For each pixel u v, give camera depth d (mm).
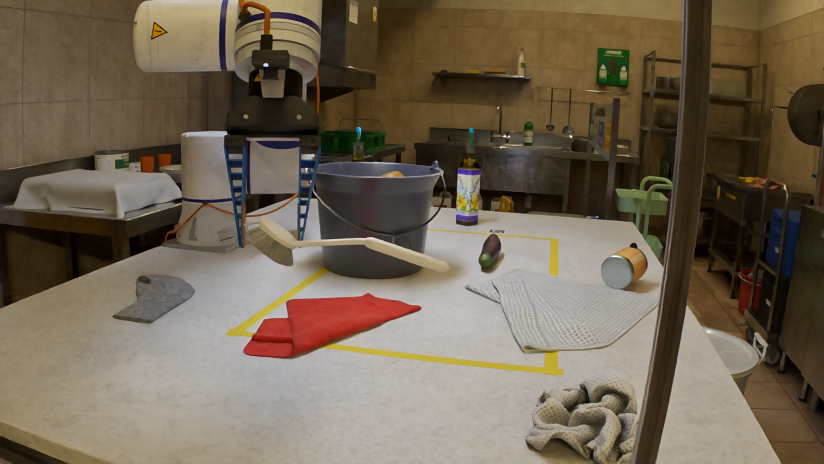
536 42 5528
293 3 639
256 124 635
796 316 2612
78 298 1102
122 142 2689
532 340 988
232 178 650
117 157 2414
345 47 3435
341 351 941
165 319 1030
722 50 5140
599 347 983
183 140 1501
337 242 621
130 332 958
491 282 1330
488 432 713
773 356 2864
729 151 5313
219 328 1007
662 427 478
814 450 2037
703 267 4917
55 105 2214
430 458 654
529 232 1886
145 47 727
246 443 663
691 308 3838
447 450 672
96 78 2445
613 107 2446
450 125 5868
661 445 675
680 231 445
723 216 5443
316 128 648
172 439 654
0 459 1789
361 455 655
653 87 4876
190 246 1518
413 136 5970
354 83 3653
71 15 2217
